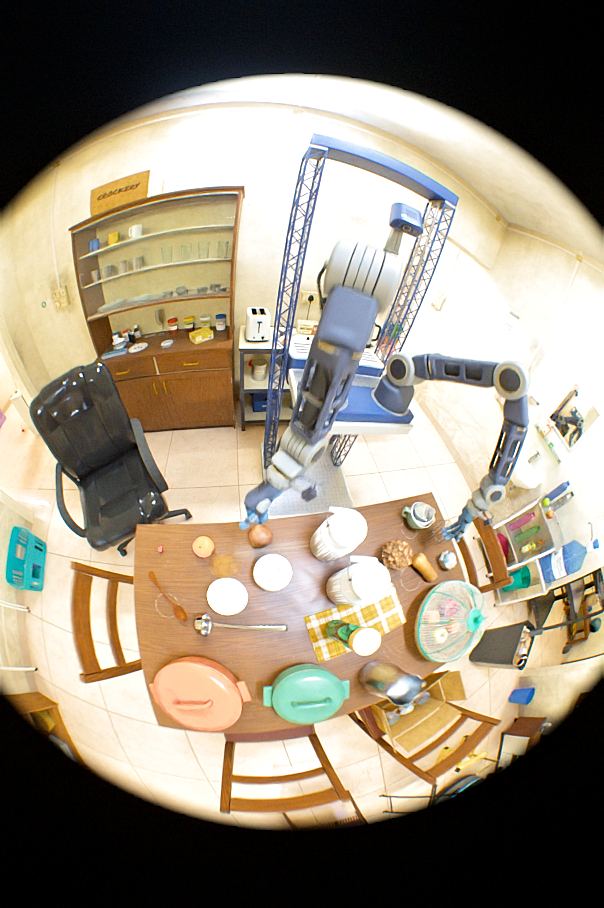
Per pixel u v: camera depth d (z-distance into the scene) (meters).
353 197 0.736
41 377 1.053
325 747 0.437
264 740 0.317
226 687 0.292
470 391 1.839
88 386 0.667
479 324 1.496
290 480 0.433
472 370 0.421
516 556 1.040
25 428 1.400
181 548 0.601
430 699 0.412
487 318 1.371
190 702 0.233
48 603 0.606
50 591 0.676
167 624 0.440
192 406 1.592
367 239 1.032
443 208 0.295
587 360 0.452
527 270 0.662
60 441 0.651
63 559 0.883
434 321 2.118
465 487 1.929
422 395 2.617
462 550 0.778
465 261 1.302
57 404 0.569
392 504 0.822
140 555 0.549
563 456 0.834
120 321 1.157
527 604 1.038
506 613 1.031
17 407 1.000
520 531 1.194
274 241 1.017
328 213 0.858
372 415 0.703
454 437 2.148
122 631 0.766
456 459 2.123
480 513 0.488
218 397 1.582
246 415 1.870
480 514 0.468
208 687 0.278
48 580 0.718
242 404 1.678
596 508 0.451
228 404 1.660
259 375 1.598
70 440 0.705
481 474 1.776
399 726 0.316
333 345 0.259
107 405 0.780
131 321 1.199
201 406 1.614
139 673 0.613
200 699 0.247
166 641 0.403
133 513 0.806
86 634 0.270
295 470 0.421
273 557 0.582
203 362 1.311
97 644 0.622
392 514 0.794
